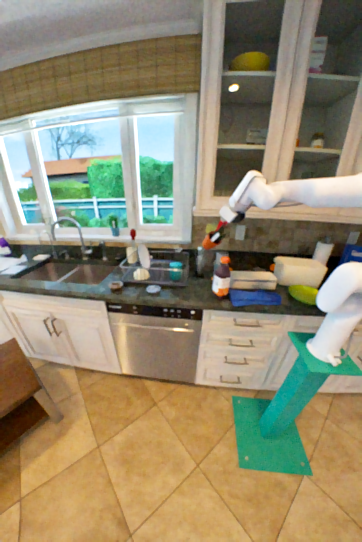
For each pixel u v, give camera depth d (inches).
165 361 46.50
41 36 32.26
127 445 38.48
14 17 27.79
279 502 28.54
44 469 32.80
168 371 48.45
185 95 40.49
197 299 36.25
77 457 35.56
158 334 42.02
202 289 40.04
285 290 39.41
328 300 20.78
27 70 36.75
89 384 52.56
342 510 26.60
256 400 47.66
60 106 40.01
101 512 27.62
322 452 35.31
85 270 57.99
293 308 33.25
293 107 27.75
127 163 49.56
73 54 34.66
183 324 39.48
